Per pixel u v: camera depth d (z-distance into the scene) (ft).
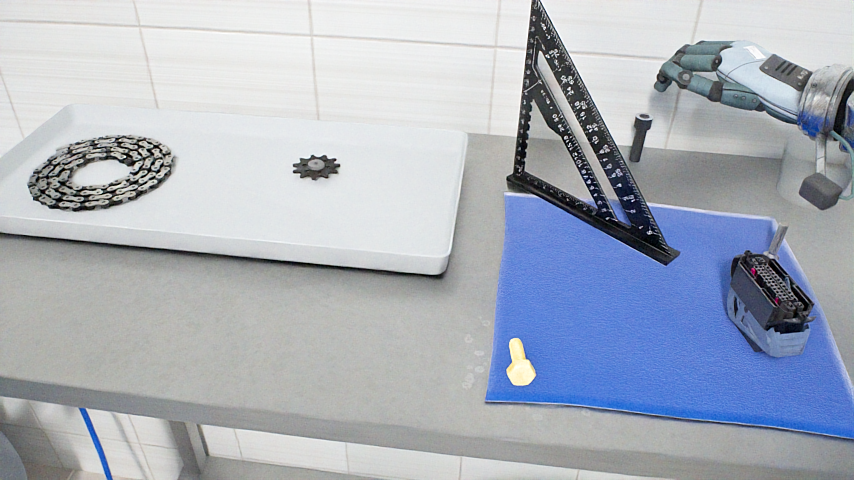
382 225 1.999
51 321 1.649
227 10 2.352
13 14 2.458
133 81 2.567
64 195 2.076
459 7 2.247
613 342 1.626
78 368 1.528
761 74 1.837
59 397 1.519
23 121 2.742
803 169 2.342
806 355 1.594
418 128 2.347
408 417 1.441
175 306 1.706
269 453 3.925
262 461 3.985
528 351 1.592
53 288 1.749
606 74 2.321
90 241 1.904
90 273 1.803
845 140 1.739
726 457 1.369
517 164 2.195
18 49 2.544
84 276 1.792
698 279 1.827
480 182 2.220
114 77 2.567
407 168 2.269
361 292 1.766
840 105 1.718
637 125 2.263
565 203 2.087
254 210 2.049
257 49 2.427
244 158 2.302
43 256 1.857
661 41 2.228
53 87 2.627
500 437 1.405
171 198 2.093
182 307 1.703
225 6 2.345
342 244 1.920
